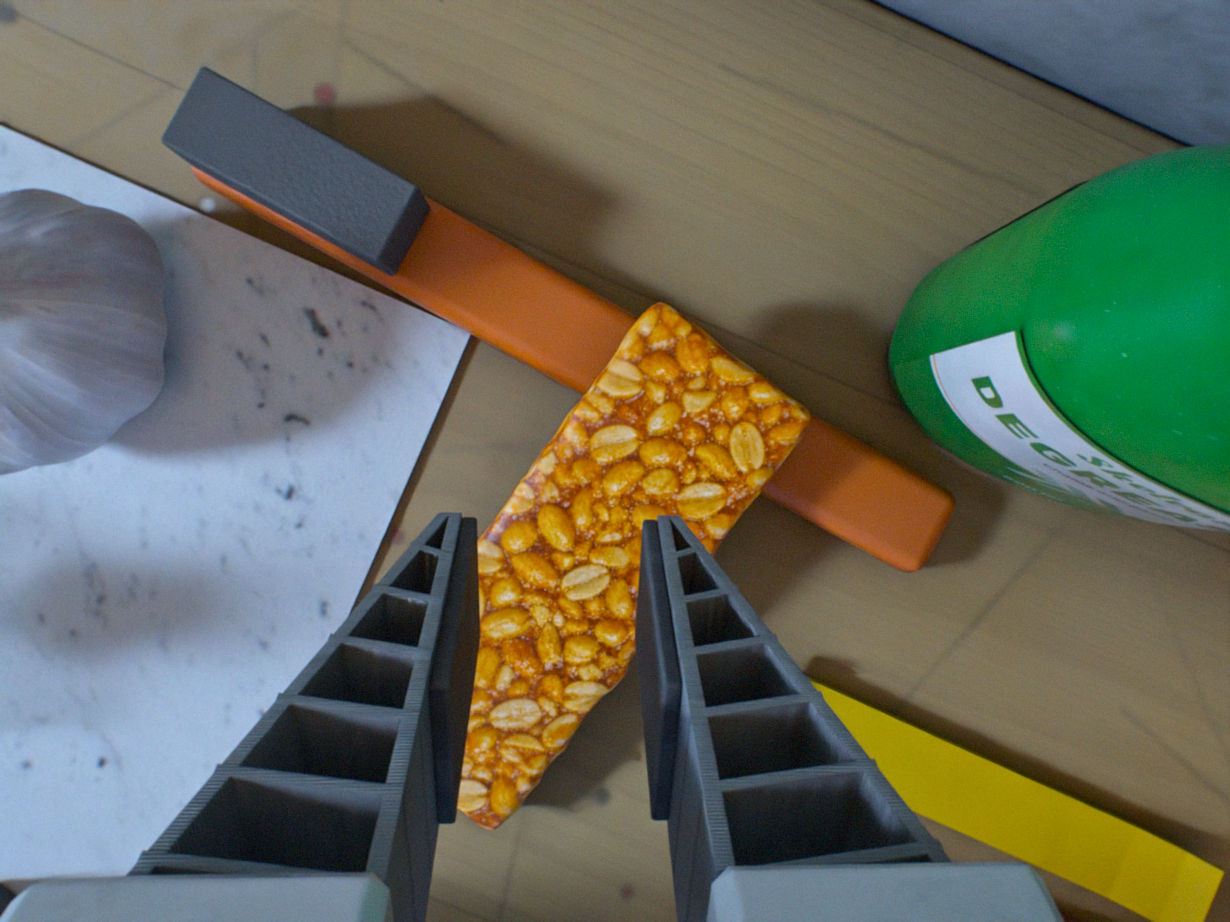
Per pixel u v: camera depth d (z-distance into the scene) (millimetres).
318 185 185
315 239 202
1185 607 222
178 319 213
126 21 213
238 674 214
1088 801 222
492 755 202
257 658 214
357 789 79
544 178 216
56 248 175
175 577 213
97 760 213
